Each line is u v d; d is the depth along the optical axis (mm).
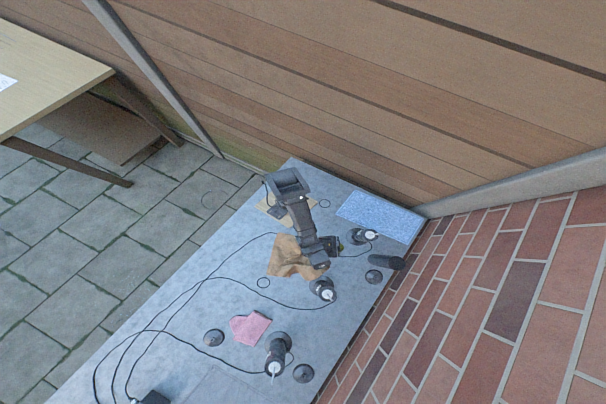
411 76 445
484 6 304
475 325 464
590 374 286
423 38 373
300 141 944
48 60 1100
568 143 423
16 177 1732
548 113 391
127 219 1658
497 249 558
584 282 360
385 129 626
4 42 1128
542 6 279
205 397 695
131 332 747
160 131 1624
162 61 859
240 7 481
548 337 348
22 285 1471
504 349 388
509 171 557
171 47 743
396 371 553
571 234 431
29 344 1360
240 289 810
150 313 770
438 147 595
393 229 914
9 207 1646
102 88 1660
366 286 835
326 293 680
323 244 656
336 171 1061
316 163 1084
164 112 1487
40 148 1108
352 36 426
